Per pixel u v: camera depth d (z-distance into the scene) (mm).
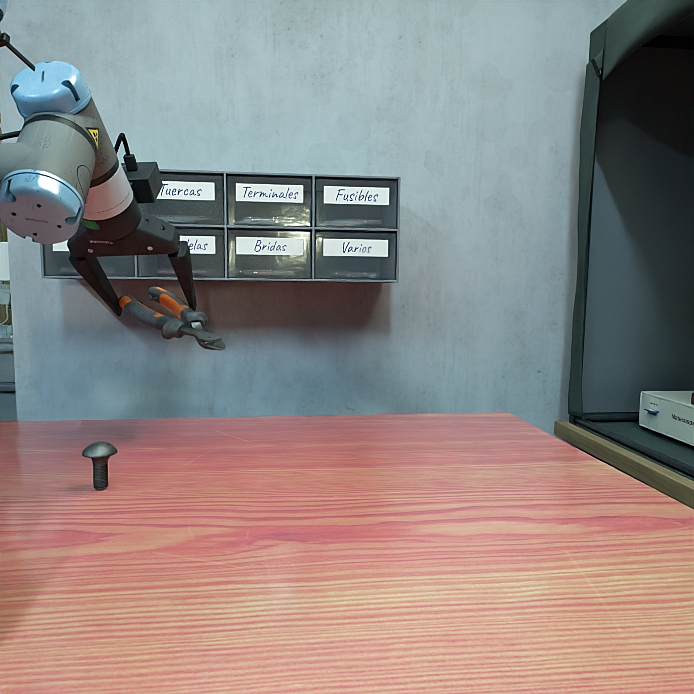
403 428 837
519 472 642
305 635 339
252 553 441
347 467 653
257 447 730
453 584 399
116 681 298
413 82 1081
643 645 333
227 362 1101
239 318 1094
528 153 1119
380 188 949
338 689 294
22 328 1054
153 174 692
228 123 1054
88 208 599
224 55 1041
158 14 1022
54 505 533
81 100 524
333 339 1118
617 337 1102
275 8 1041
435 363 1145
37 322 1056
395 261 973
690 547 461
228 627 346
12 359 2301
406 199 1103
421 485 597
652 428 1009
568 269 1153
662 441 976
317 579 403
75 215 484
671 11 774
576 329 1083
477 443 760
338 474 629
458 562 430
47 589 387
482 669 310
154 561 427
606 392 1111
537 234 1138
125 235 640
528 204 1130
